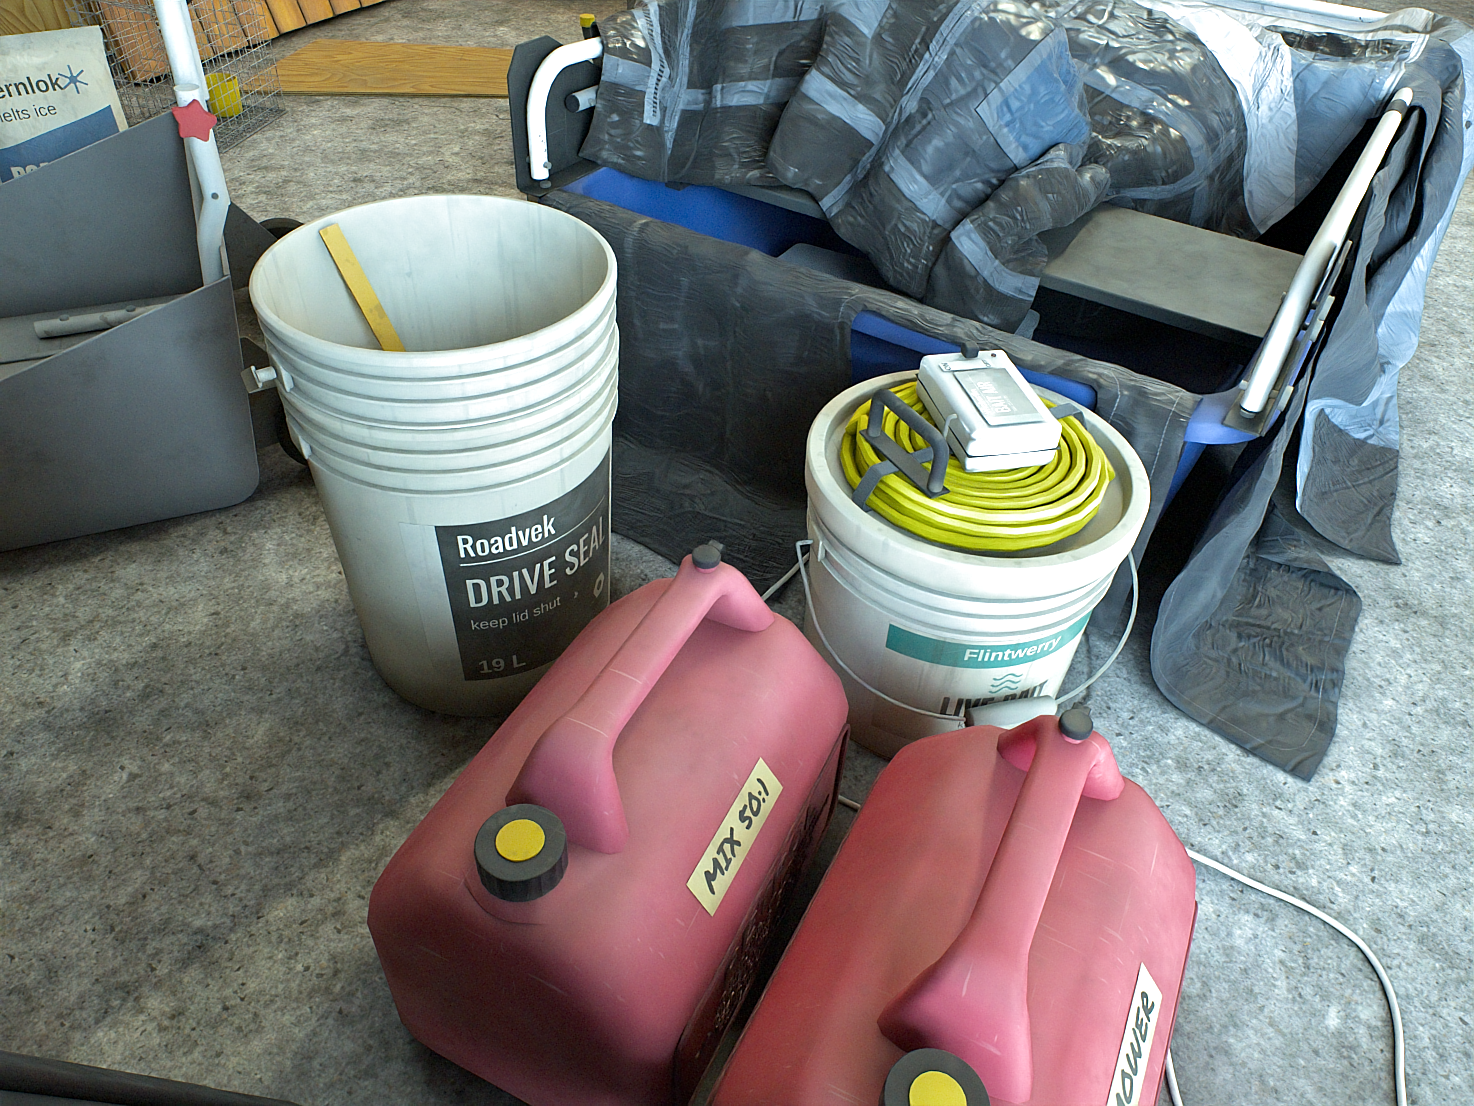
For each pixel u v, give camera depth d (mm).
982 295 1313
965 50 1260
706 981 714
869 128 1352
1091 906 690
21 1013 853
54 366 1144
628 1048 669
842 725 890
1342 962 937
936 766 786
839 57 1297
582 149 1408
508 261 1055
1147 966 693
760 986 897
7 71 1694
